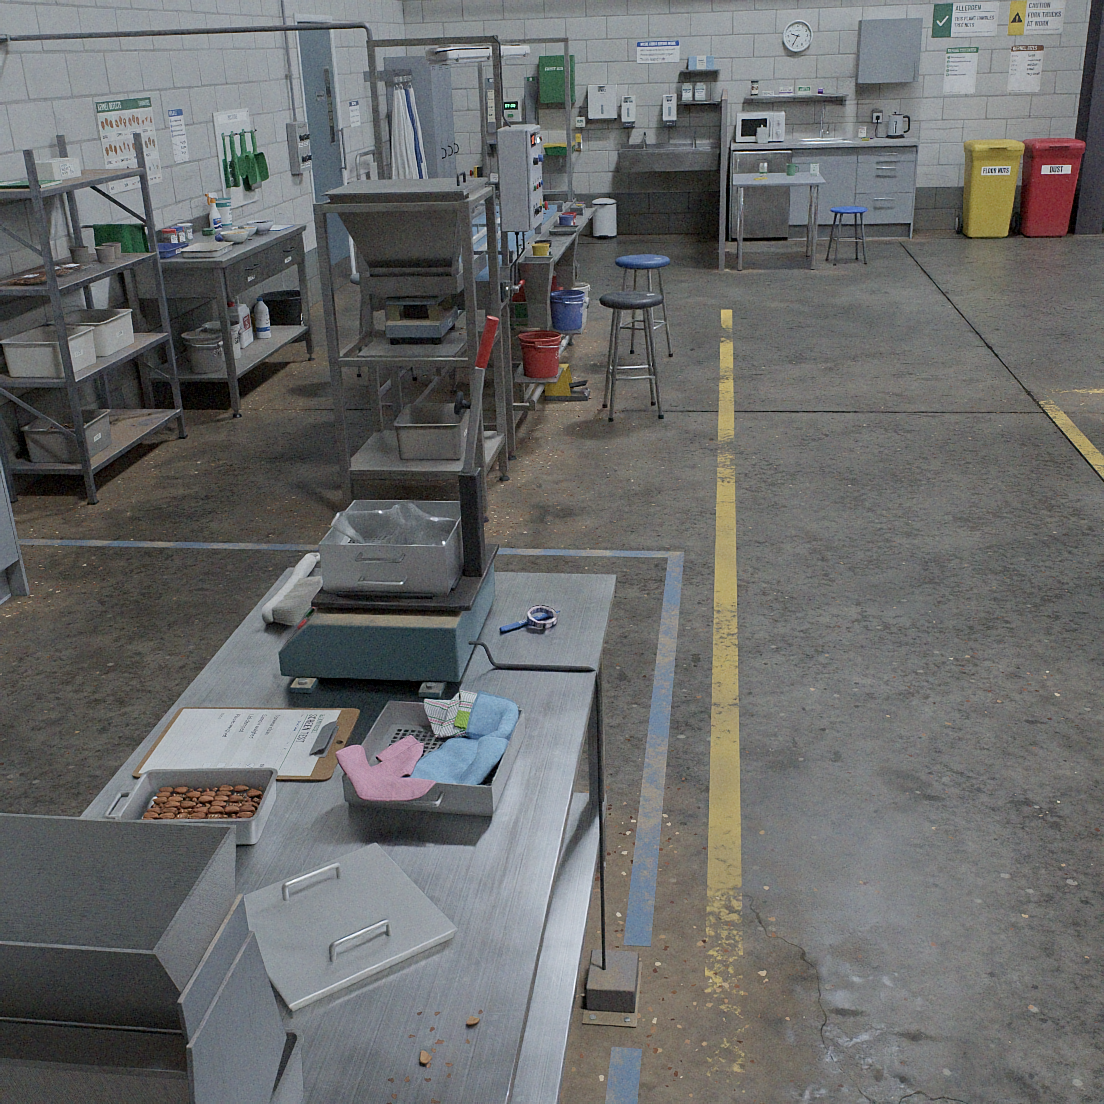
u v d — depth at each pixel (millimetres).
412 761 1962
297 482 5720
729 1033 2458
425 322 5079
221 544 5019
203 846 1152
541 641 2406
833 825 3095
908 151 11642
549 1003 2273
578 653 2353
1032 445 5879
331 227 10174
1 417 5555
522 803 1892
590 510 5250
